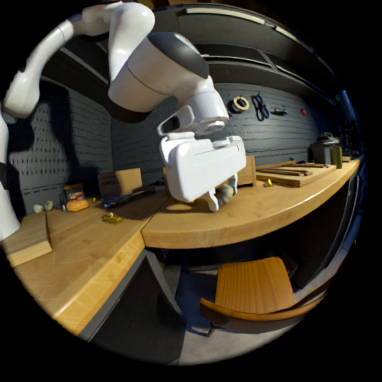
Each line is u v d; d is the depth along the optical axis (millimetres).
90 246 90
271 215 110
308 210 91
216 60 380
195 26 221
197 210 196
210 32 261
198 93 132
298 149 487
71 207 218
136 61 70
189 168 127
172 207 234
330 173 105
